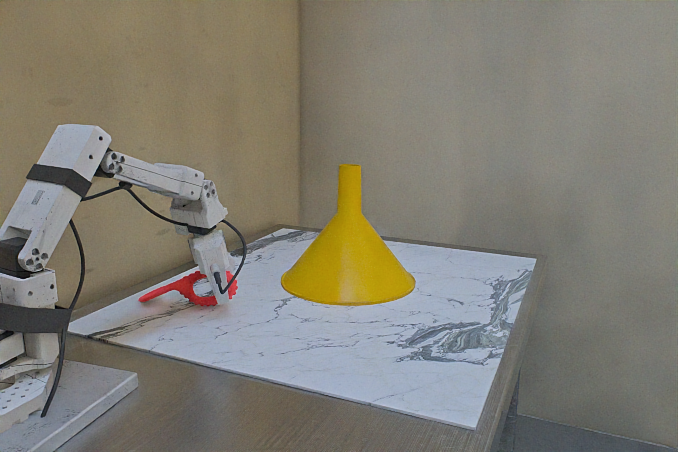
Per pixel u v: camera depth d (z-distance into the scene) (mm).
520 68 1101
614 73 1040
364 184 1278
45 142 706
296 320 725
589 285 1132
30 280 493
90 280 794
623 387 1146
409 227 1257
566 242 1133
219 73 1015
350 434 496
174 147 925
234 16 1038
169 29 887
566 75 1072
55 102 713
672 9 986
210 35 981
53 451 468
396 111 1215
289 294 815
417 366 610
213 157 1024
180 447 475
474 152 1168
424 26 1157
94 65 762
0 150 653
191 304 773
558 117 1092
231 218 1096
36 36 680
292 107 1271
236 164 1093
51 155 538
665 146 1032
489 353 641
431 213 1231
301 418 518
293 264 951
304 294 800
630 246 1088
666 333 1094
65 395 521
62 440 474
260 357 626
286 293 818
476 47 1125
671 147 1028
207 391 562
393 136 1229
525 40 1088
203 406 536
